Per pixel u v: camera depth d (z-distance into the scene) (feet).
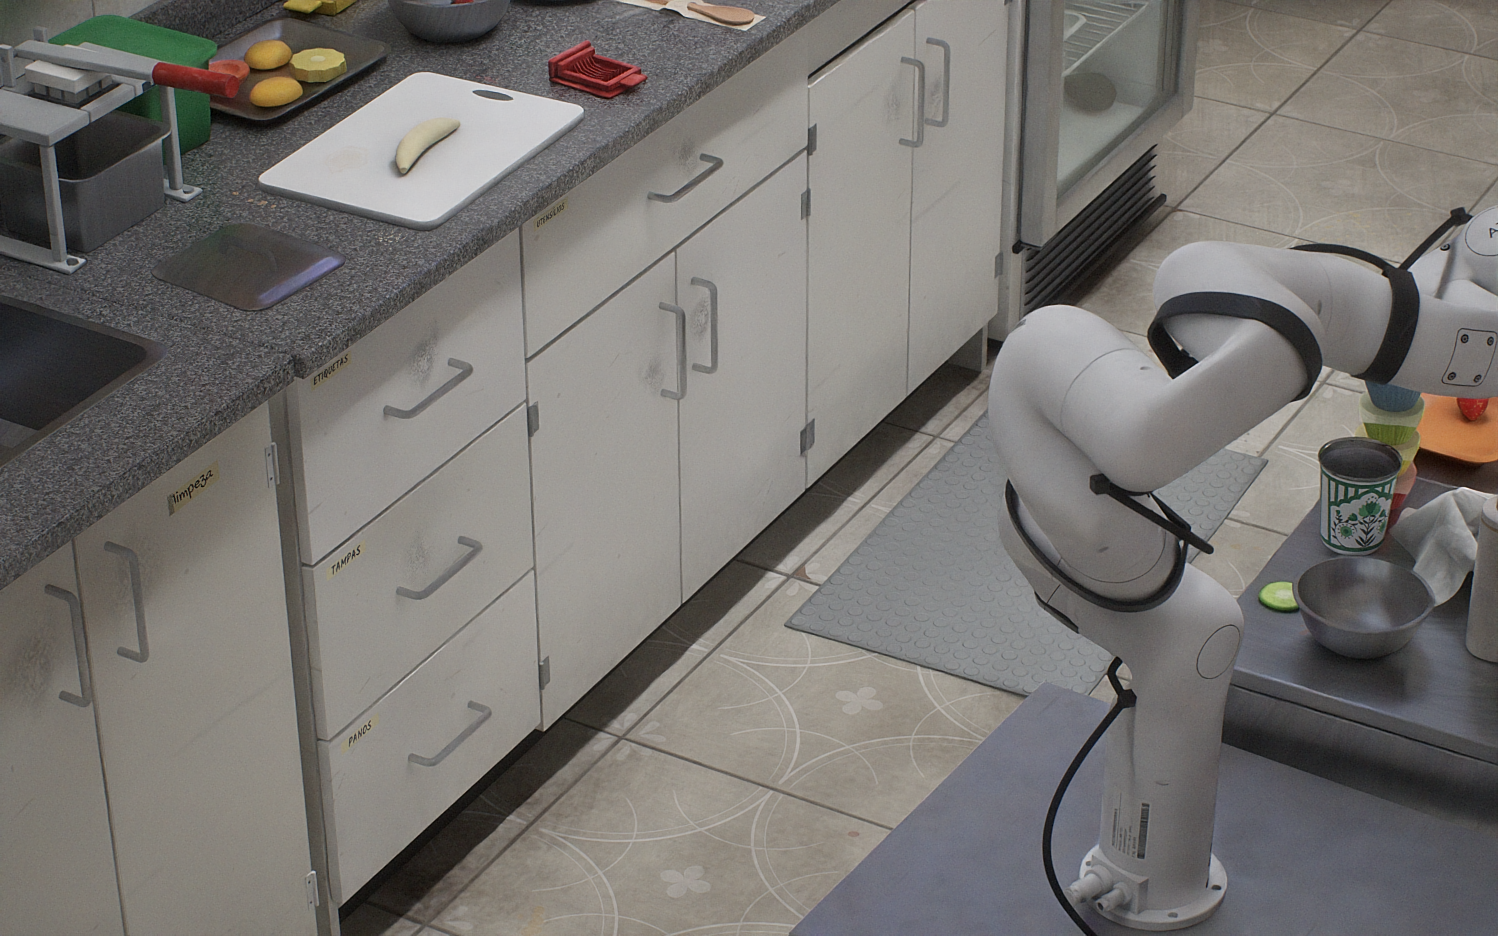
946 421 16.826
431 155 12.770
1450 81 20.483
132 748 11.280
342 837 12.653
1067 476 8.045
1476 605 9.610
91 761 11.087
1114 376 7.774
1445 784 9.442
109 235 12.223
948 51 15.443
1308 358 7.773
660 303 13.815
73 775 11.016
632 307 13.617
